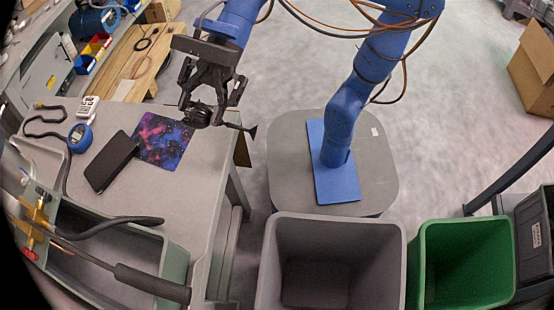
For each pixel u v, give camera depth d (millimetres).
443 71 1789
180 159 612
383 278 698
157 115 679
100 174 548
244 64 1746
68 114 677
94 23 1381
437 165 1361
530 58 1498
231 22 482
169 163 601
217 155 623
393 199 946
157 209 538
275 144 1067
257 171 1327
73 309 291
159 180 578
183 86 515
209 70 509
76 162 583
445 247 878
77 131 600
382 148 1068
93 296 323
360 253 927
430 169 1348
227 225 973
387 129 1487
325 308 959
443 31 2095
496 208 942
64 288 395
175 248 405
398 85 1682
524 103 1635
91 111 671
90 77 1309
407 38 554
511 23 2430
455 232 738
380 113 1549
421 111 1568
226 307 785
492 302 534
